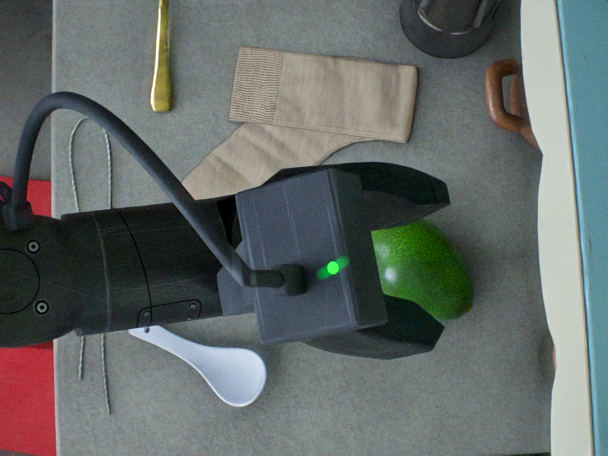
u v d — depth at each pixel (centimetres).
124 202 82.6
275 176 50.2
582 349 31.1
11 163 165.3
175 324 81.0
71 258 46.6
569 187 32.0
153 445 79.6
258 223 40.1
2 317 44.8
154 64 84.3
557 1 32.6
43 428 157.2
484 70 83.7
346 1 84.8
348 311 38.0
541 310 80.6
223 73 84.1
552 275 34.8
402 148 82.8
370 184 52.0
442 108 83.3
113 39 84.7
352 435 79.4
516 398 79.6
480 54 83.9
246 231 40.4
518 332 80.4
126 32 84.8
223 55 84.3
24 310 45.2
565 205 32.6
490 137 82.8
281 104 83.1
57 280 45.9
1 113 166.6
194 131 83.3
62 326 46.2
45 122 166.2
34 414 157.6
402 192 52.9
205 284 49.2
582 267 31.3
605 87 32.0
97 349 80.8
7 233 45.3
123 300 47.7
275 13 84.8
